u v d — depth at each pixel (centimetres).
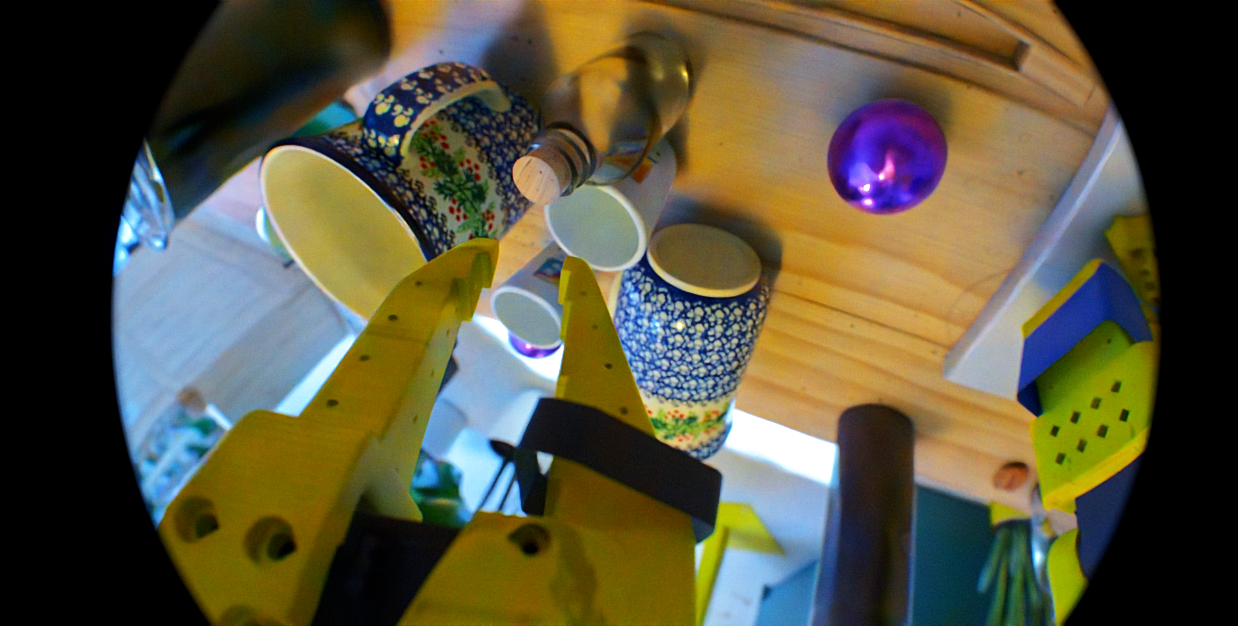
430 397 8.7
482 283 10.8
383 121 13.8
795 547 261.3
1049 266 16.8
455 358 252.3
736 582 343.8
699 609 238.8
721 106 19.3
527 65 21.1
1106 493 9.9
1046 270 17.0
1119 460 9.6
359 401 6.9
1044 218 17.0
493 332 217.9
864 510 23.3
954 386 24.7
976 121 15.8
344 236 19.9
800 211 21.3
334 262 19.6
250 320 221.0
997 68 13.3
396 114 13.8
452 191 16.3
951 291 21.0
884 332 24.1
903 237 20.2
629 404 8.0
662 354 20.4
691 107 19.8
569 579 5.0
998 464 27.5
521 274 24.6
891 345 24.5
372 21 21.0
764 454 204.2
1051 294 17.6
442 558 5.1
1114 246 14.1
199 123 14.1
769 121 19.0
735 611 405.7
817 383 28.7
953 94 15.5
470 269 9.6
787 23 16.1
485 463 362.3
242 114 15.9
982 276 19.8
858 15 14.7
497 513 5.3
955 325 22.1
